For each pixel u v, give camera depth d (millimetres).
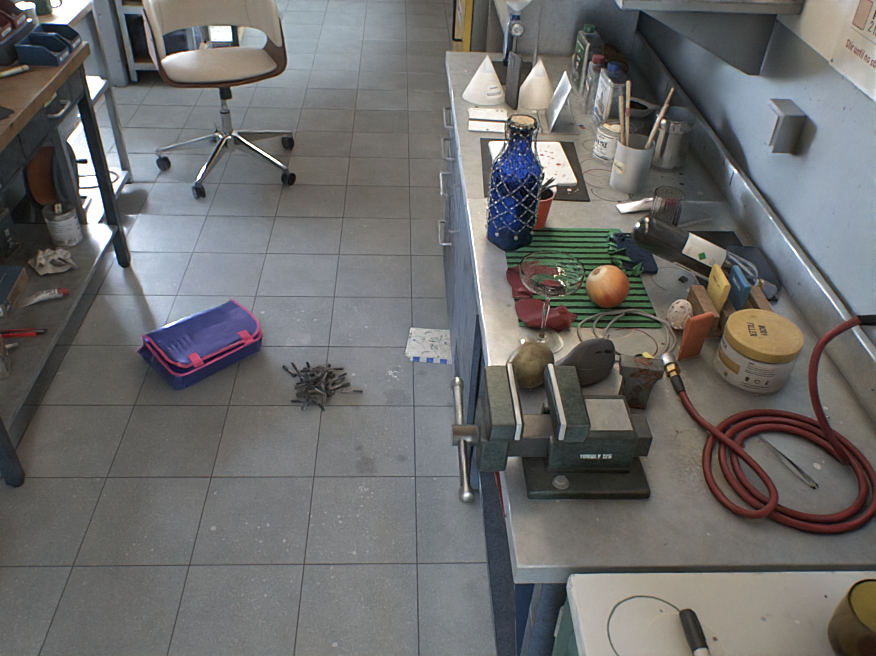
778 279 1593
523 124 1479
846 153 1408
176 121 4202
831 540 1088
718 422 1264
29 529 2116
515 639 1681
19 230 2922
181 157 3873
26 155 2235
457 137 2093
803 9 1561
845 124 1411
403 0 6123
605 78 2036
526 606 1730
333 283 3075
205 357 2537
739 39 1689
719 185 1887
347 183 3728
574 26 2550
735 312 1350
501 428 1052
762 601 917
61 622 1908
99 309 2887
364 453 2379
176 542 2101
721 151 1878
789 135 1563
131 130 4093
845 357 1354
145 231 3322
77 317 2845
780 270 1585
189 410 2494
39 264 2729
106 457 2327
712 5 1548
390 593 2005
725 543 1077
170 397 2538
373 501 2236
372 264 3191
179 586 1997
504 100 2286
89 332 2781
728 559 1056
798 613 906
